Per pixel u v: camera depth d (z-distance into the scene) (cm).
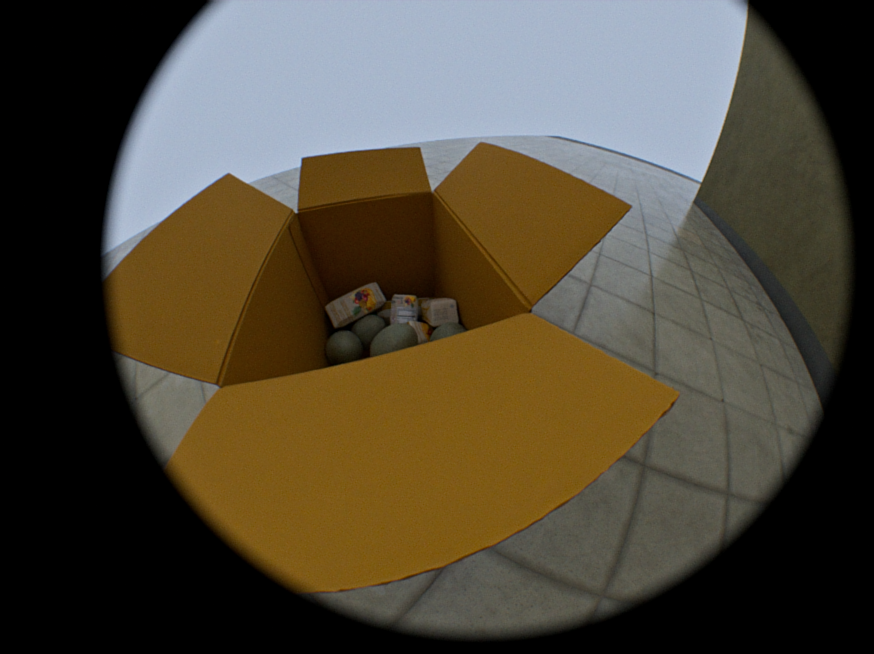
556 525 18.5
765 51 57.1
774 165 67.7
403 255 40.6
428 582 12.2
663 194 182.9
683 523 14.9
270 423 6.7
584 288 58.0
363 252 36.7
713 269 74.9
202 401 21.4
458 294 32.7
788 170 56.2
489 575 13.5
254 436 5.9
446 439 6.8
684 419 28.7
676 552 11.7
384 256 39.0
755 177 86.5
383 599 9.5
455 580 12.8
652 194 170.8
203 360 8.2
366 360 11.8
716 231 121.7
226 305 12.0
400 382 10.0
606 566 12.9
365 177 33.1
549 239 17.9
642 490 20.6
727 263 82.1
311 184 29.7
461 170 32.7
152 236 8.4
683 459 23.0
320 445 6.2
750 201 90.3
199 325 9.3
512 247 19.9
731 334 45.1
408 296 37.4
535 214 20.0
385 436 7.0
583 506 20.2
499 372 10.2
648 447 25.9
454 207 28.9
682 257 79.7
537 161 23.1
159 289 7.7
